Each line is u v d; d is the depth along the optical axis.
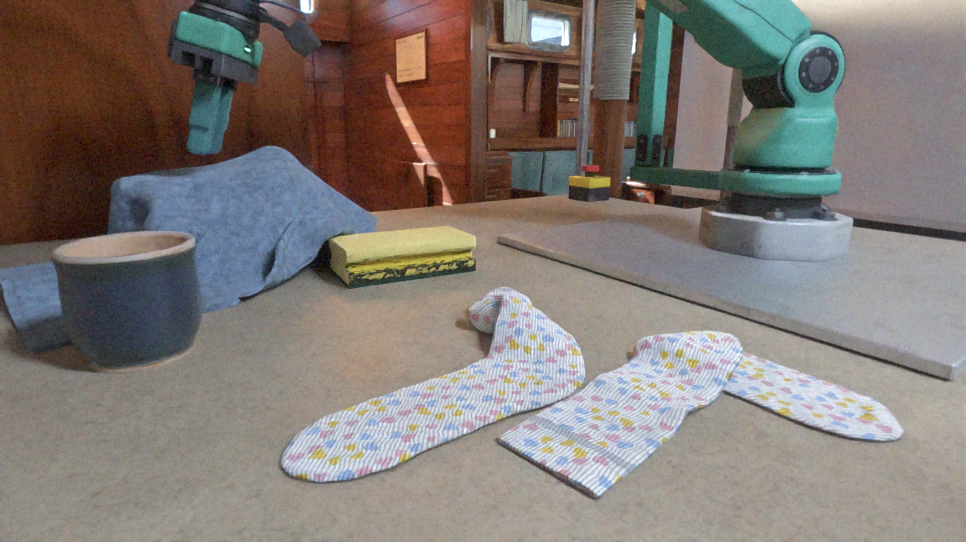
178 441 0.279
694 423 0.299
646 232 0.780
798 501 0.237
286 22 0.969
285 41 0.975
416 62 2.484
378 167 3.019
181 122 0.906
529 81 4.050
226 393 0.329
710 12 0.579
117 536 0.214
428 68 2.411
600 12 1.525
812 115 0.615
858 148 1.829
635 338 0.420
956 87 1.593
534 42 3.848
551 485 0.247
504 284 0.562
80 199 0.847
